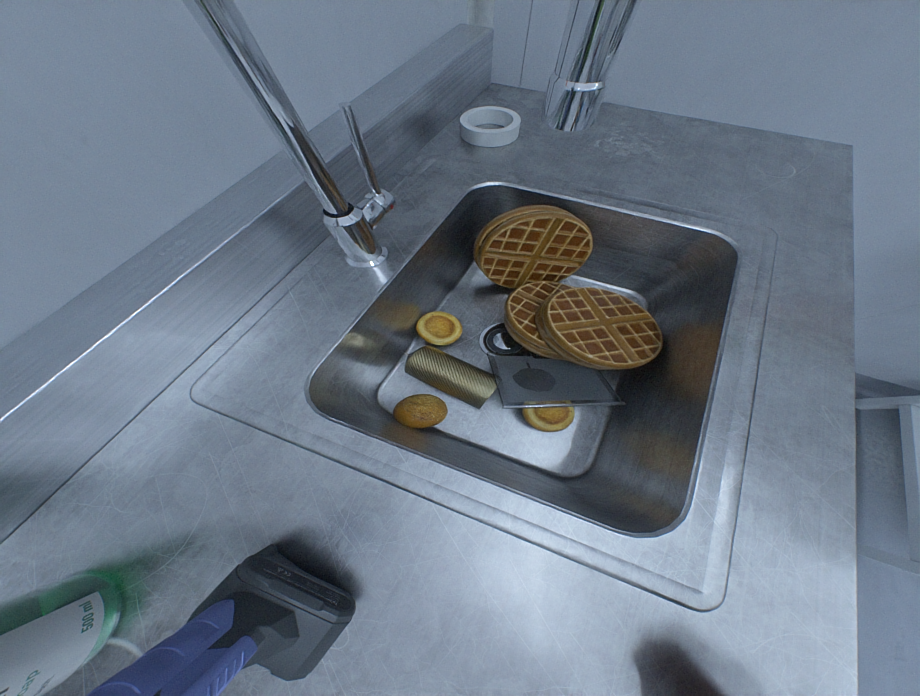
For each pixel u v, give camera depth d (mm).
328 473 249
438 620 207
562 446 412
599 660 197
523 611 209
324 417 268
